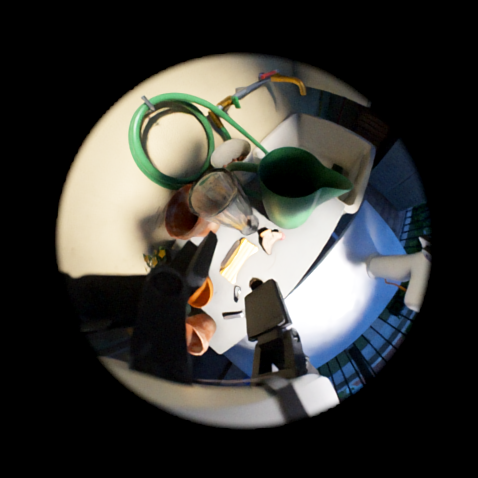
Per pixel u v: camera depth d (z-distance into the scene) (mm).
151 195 266
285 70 172
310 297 422
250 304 85
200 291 361
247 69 137
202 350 235
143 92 71
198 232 271
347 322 346
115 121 76
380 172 630
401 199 576
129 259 300
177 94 99
